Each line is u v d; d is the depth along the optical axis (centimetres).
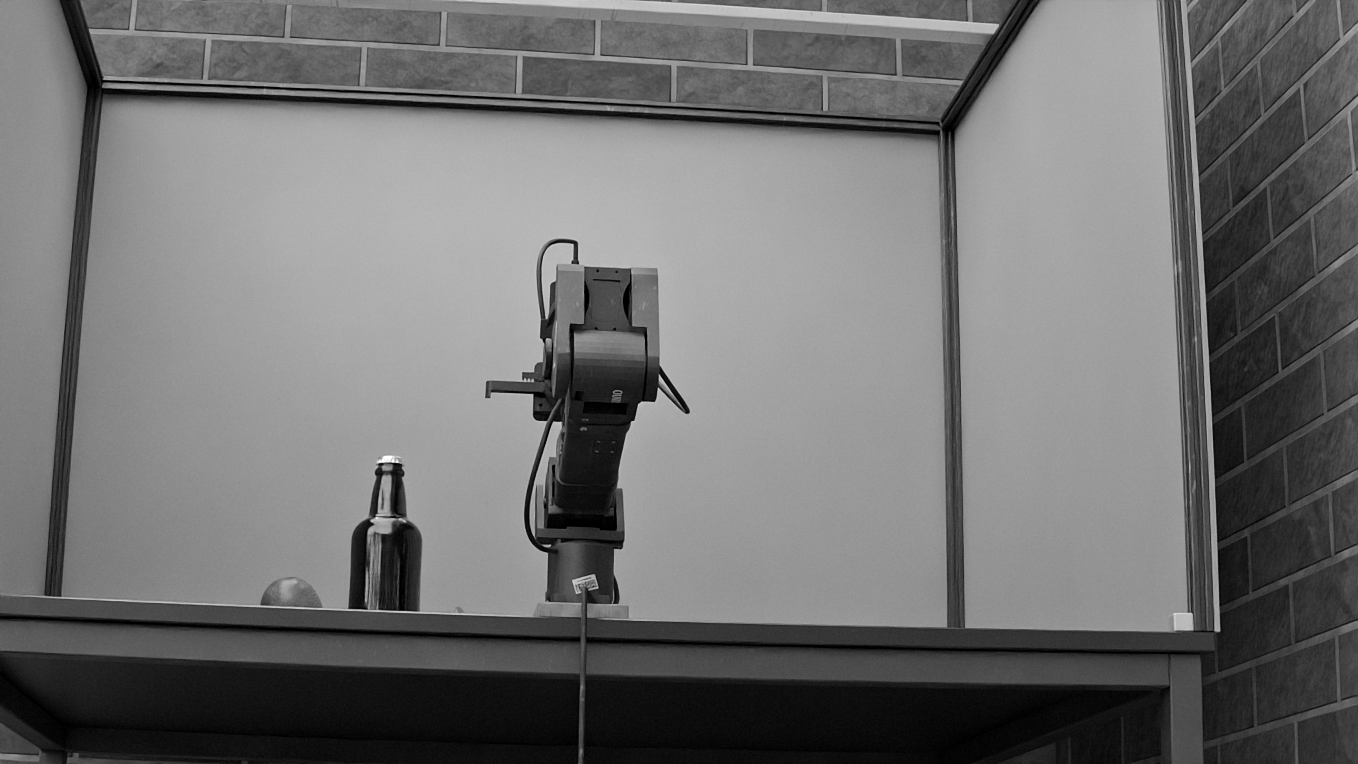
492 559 306.1
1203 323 218.9
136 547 301.1
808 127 327.2
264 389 308.6
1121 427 243.2
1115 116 249.5
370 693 247.0
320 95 318.3
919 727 272.5
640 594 307.0
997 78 303.1
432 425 309.9
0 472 260.8
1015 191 291.8
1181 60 226.0
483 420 310.9
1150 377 234.0
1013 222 292.3
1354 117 225.7
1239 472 253.6
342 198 316.8
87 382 306.2
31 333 278.7
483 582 305.1
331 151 318.4
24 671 237.3
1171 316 228.1
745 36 337.9
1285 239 243.1
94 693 254.4
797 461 314.2
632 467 311.4
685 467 312.2
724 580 308.8
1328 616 226.7
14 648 199.5
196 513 303.2
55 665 231.7
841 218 324.1
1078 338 261.0
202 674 235.0
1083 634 209.5
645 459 311.9
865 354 319.2
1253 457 249.6
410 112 321.2
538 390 232.5
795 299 320.2
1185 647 210.2
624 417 193.9
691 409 314.4
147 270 311.1
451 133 321.0
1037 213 280.8
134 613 200.5
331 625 202.2
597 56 334.0
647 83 333.9
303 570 302.9
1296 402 238.2
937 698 244.8
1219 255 263.0
